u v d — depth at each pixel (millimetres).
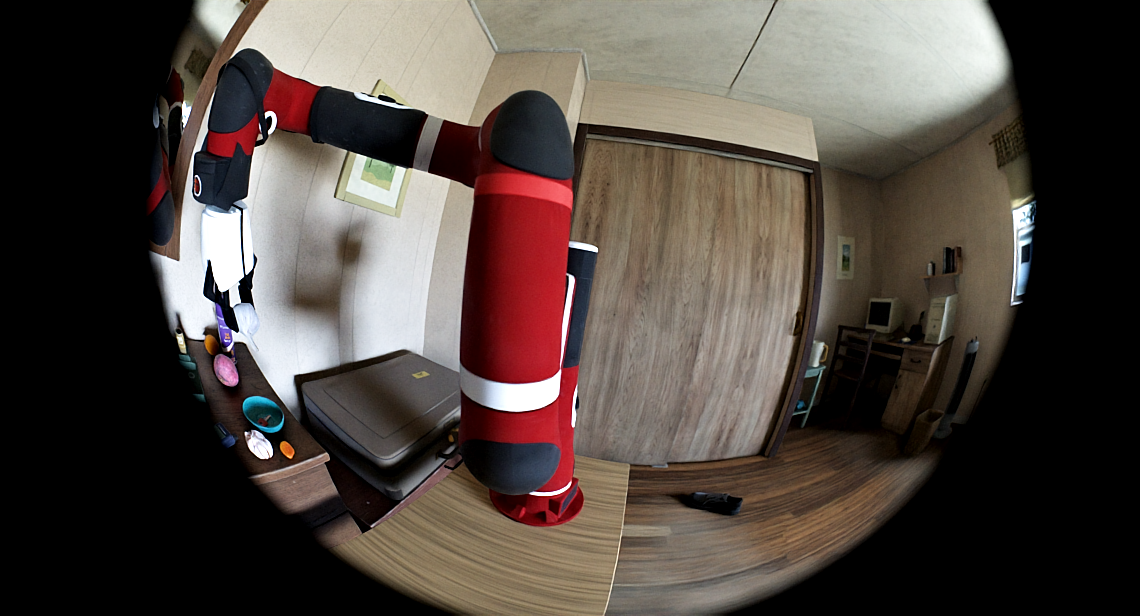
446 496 263
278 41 289
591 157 1603
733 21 1023
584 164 1596
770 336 1275
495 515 252
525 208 241
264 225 360
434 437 496
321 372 482
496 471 172
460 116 1310
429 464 434
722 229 1468
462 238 1237
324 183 583
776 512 437
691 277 1386
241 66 87
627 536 507
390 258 920
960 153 711
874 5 526
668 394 1228
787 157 1472
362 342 719
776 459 922
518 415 192
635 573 258
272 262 381
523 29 1327
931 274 961
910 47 558
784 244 1403
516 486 172
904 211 1527
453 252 1224
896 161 1519
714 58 1311
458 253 1220
